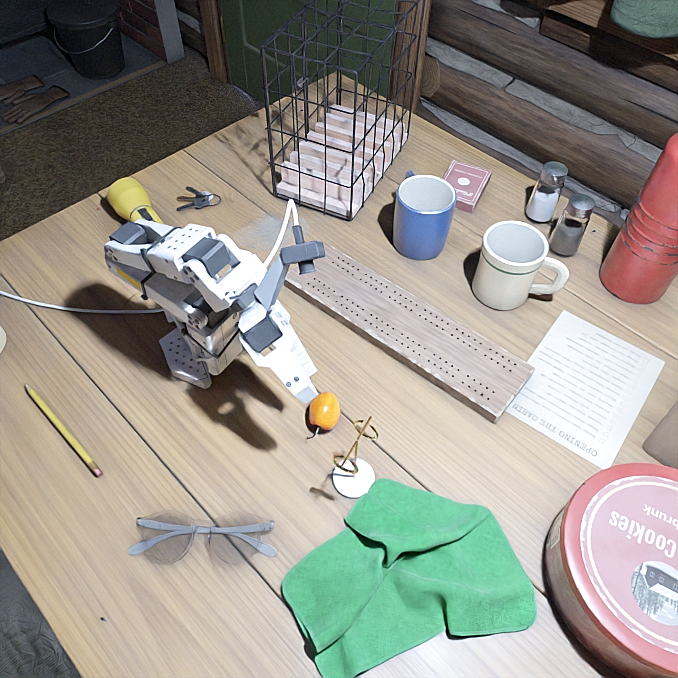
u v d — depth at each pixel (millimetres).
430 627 566
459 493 652
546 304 817
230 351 696
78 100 2420
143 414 706
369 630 564
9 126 2304
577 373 748
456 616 559
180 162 995
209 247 558
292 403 718
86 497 644
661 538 554
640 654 496
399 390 731
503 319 800
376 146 961
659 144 1393
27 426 695
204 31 2399
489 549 611
